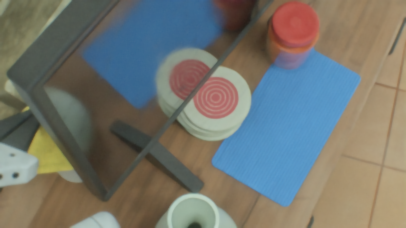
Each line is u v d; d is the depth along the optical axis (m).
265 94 1.067
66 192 1.018
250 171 1.029
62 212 1.009
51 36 0.546
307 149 1.040
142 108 0.819
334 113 1.059
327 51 1.094
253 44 1.096
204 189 1.022
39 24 0.937
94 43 0.581
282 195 1.018
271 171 1.029
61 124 0.632
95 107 0.680
